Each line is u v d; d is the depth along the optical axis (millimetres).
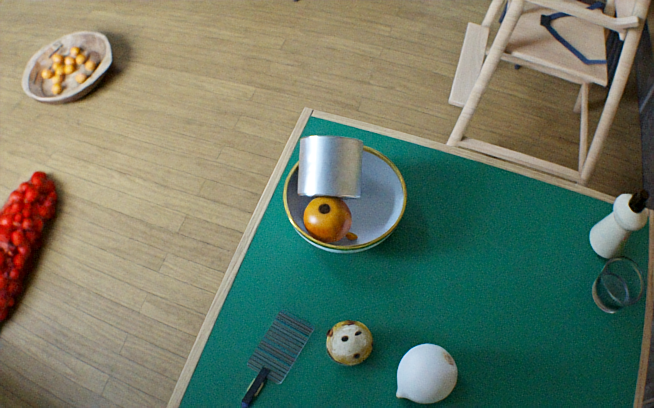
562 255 873
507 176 958
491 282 853
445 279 858
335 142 800
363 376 781
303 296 850
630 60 1166
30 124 1984
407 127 1906
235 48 2145
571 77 1788
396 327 820
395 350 800
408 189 948
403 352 798
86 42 2148
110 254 1670
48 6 2427
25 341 1506
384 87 2009
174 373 1468
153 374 1465
